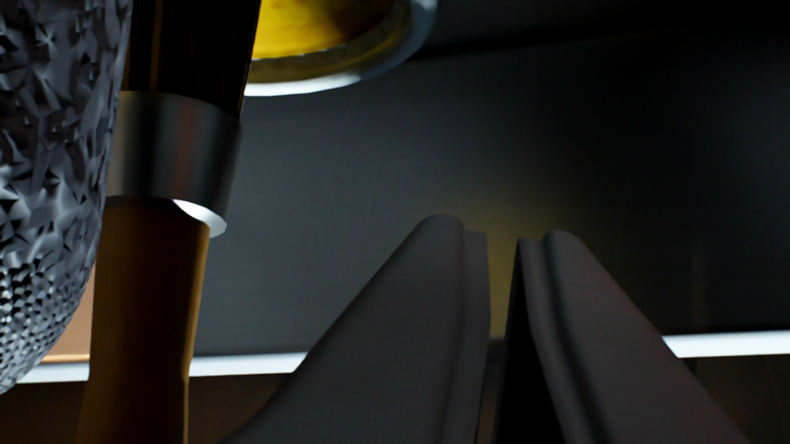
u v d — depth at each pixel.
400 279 0.070
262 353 0.412
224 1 0.323
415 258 0.073
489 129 0.397
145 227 0.314
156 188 0.312
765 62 0.369
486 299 0.071
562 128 0.388
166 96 0.315
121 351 0.310
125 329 0.310
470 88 0.402
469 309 0.069
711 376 0.551
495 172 0.393
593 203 0.380
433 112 0.405
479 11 0.387
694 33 0.378
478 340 0.066
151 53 0.318
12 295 0.174
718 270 0.363
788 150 0.362
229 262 0.422
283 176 0.420
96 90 0.183
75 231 0.181
